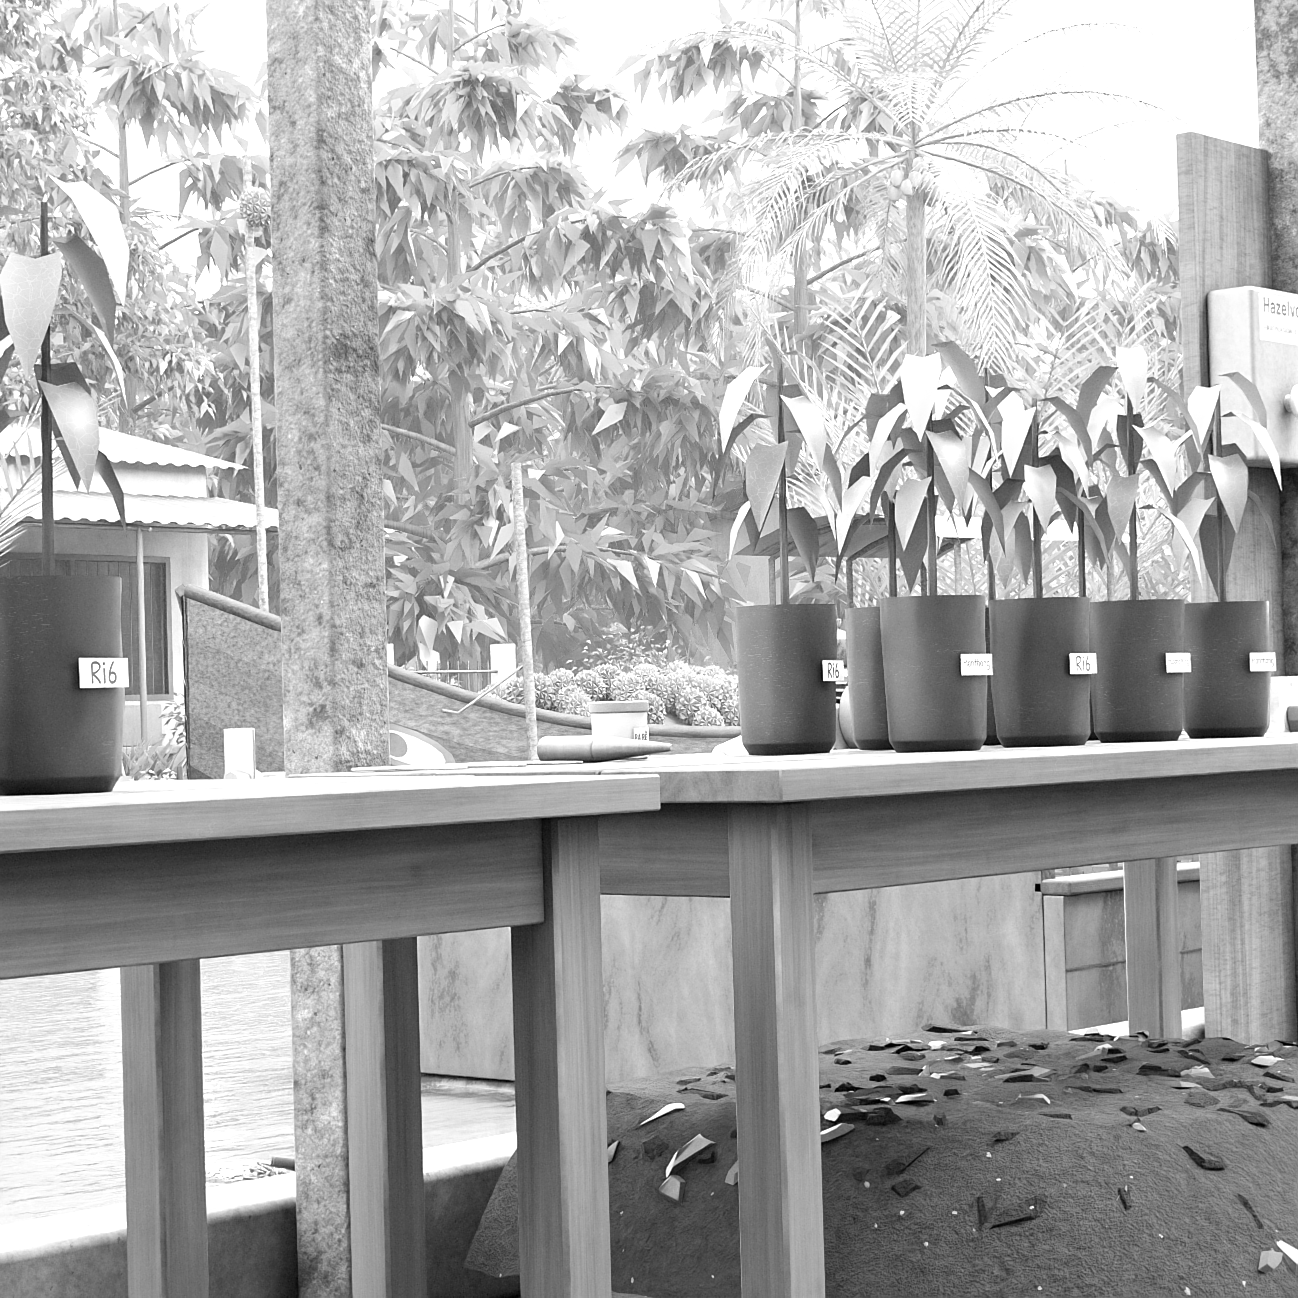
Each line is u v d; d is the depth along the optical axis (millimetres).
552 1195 2292
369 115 3002
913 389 3031
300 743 2968
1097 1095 3039
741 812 2521
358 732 2959
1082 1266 2711
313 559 2955
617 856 2632
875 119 41921
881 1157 2838
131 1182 2637
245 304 38221
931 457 3086
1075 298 43172
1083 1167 2801
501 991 5482
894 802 2647
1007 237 43365
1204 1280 2730
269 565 37824
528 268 36983
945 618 3029
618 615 40408
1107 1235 2737
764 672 3169
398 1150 2829
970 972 4776
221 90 42944
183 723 25099
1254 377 4320
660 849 2598
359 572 2968
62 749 2168
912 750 3047
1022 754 2785
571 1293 2285
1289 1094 3090
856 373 42281
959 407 3523
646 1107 3073
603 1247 2315
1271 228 4532
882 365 40261
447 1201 3169
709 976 5145
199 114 43384
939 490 3353
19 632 2166
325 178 2953
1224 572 3534
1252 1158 2909
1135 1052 3354
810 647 3167
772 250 42073
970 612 3041
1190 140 4364
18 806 1881
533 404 44205
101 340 2208
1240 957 4382
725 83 43226
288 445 2979
